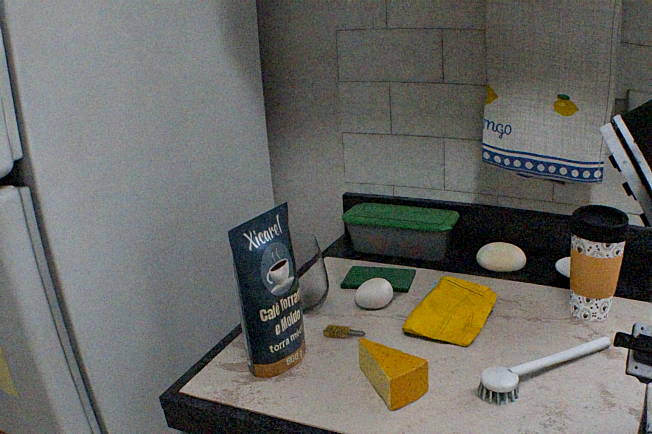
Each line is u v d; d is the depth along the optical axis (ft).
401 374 2.219
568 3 2.504
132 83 2.465
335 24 3.249
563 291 3.065
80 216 2.370
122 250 2.665
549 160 2.946
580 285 2.709
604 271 2.614
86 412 2.650
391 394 2.236
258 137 3.549
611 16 2.470
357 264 3.447
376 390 2.389
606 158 3.079
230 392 2.429
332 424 2.230
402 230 3.746
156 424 3.113
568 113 2.801
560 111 2.812
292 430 2.226
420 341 2.702
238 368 2.579
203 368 2.590
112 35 2.256
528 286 3.127
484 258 3.308
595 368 2.453
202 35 2.827
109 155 2.451
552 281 3.194
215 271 3.408
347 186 3.796
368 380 2.462
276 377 2.509
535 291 3.075
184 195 3.016
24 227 2.092
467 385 2.400
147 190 2.743
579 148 2.876
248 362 2.525
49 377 2.361
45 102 2.028
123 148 2.524
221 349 2.741
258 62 3.363
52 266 2.309
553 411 2.226
